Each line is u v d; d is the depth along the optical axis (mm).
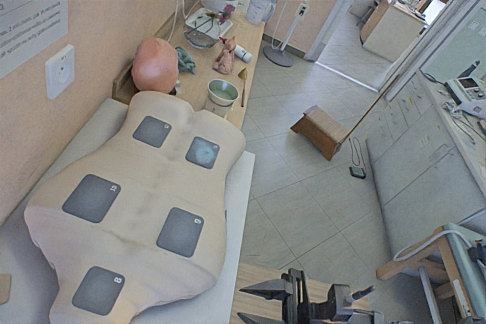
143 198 602
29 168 608
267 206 2018
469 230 1624
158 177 659
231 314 784
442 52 3543
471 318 606
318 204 2217
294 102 3020
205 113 826
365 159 2851
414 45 3632
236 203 827
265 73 3176
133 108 778
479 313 1296
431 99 2215
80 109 750
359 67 4377
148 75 891
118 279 491
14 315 494
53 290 539
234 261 714
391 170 2400
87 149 754
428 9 6652
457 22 3237
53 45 532
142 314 570
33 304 514
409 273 2098
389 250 2193
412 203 2060
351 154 2813
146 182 621
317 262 1881
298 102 3051
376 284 1946
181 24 1396
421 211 1960
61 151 731
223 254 603
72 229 506
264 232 1874
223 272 686
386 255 2148
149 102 787
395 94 3895
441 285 2054
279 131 2609
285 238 1906
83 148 752
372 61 4783
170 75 929
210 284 574
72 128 745
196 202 640
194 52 1281
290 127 2712
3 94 450
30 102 528
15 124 508
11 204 589
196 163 723
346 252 2024
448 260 1535
